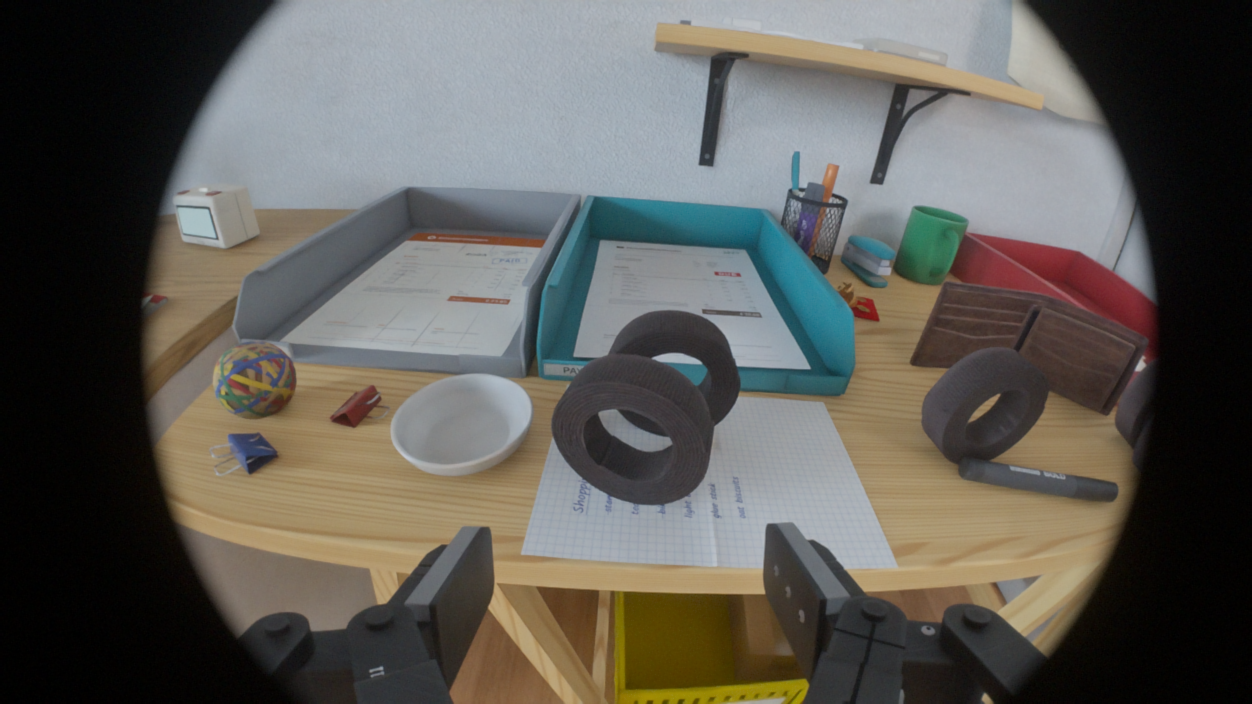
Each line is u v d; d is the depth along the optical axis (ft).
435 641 0.267
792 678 2.485
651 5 1.728
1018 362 0.863
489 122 1.974
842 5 1.710
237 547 1.320
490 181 2.121
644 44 1.810
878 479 0.954
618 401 0.729
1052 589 1.343
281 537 0.721
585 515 0.825
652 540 0.791
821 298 1.367
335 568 1.925
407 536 0.751
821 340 1.349
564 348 1.280
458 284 1.577
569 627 2.761
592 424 0.839
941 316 1.267
